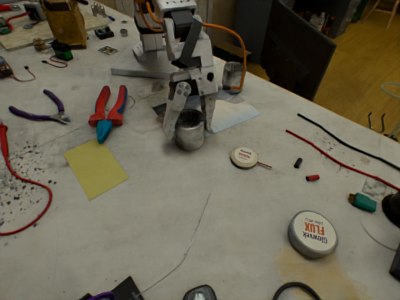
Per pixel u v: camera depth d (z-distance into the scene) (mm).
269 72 2047
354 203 315
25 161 367
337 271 261
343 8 2657
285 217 306
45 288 246
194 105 473
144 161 370
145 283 251
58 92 502
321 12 2834
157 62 565
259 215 308
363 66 2402
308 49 1495
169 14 321
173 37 316
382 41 2862
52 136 407
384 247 281
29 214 304
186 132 356
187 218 304
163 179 346
